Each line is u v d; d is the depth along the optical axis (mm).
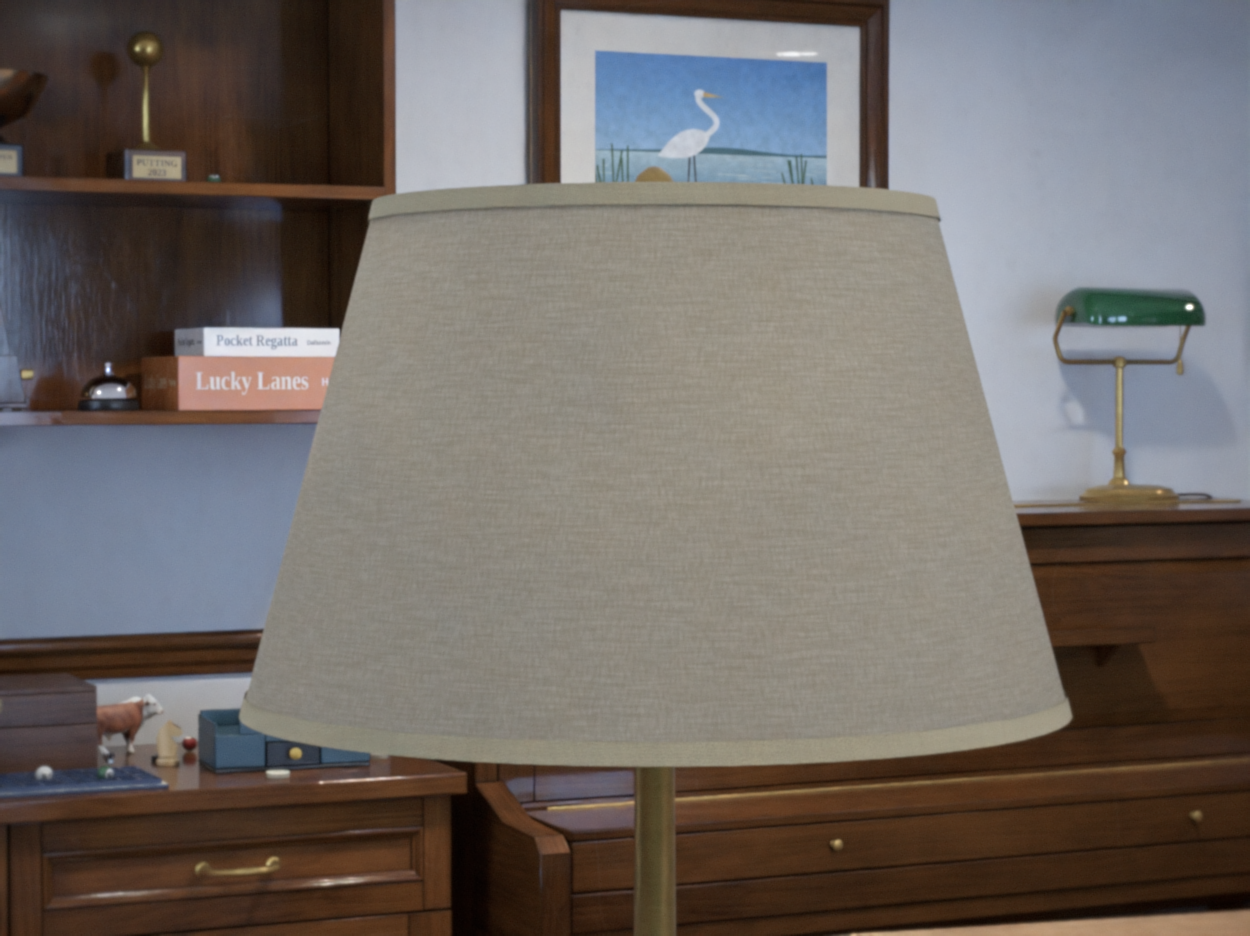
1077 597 4206
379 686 1180
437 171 4170
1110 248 4671
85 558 3967
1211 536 4303
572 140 4234
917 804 3833
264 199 3831
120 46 3956
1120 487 4480
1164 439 4728
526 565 1159
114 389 3746
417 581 1181
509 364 1183
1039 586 4177
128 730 3878
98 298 3953
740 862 3712
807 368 1183
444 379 1199
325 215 4089
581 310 1179
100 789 3510
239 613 4063
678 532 1153
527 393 1177
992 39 4564
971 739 1183
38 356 3920
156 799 3512
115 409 3743
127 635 3978
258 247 4049
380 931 3663
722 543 1153
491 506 1171
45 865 3475
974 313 4565
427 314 1215
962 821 3854
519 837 3652
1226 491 4784
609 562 1151
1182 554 4281
